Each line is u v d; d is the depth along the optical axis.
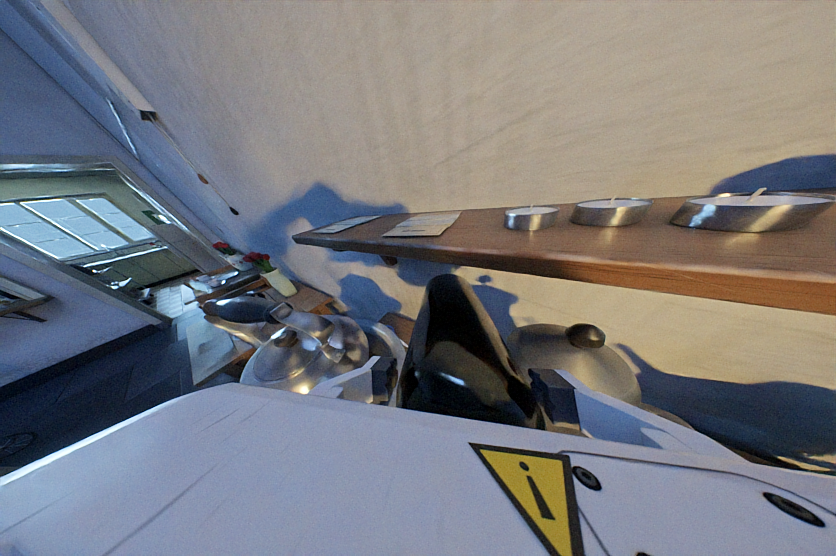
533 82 0.153
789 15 0.094
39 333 1.579
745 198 0.092
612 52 0.126
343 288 0.843
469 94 0.180
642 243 0.091
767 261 0.065
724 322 0.187
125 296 2.002
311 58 0.240
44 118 1.408
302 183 0.450
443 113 0.201
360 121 0.260
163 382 1.412
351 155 0.309
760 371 0.197
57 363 1.671
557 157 0.175
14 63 1.293
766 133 0.116
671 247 0.083
